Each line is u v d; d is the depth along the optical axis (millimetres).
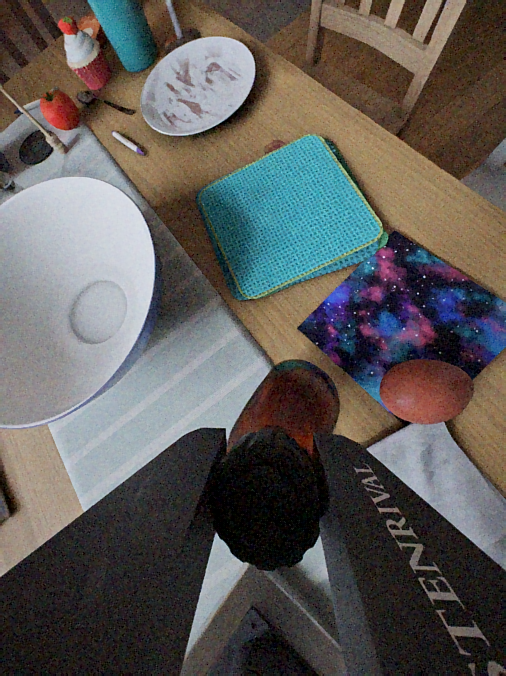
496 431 226
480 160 1022
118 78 436
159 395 297
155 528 50
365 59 1241
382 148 307
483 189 557
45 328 322
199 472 66
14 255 313
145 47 402
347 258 279
